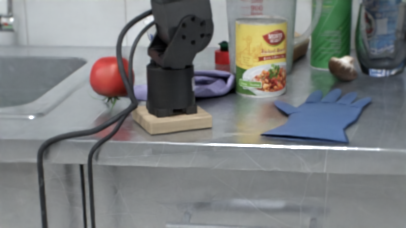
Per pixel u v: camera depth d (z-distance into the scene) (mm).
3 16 1515
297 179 1016
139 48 1554
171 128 1021
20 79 1502
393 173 953
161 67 1023
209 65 1398
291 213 1030
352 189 1009
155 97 1029
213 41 1551
